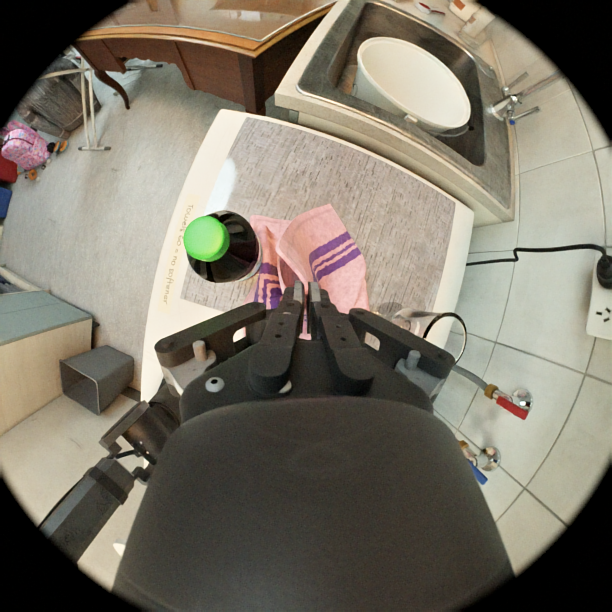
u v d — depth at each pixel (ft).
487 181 1.025
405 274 1.199
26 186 2.615
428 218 1.176
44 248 3.053
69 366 2.537
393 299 1.207
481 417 1.038
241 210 1.055
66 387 2.441
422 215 1.170
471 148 1.140
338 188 1.096
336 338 0.268
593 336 0.472
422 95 1.308
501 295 1.163
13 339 1.362
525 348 0.890
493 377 1.064
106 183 3.173
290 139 1.030
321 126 1.057
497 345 1.108
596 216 0.456
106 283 3.459
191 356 0.267
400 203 1.145
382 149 1.099
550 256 0.797
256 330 0.365
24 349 1.573
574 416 0.457
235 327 0.320
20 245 2.845
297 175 1.063
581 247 0.415
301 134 1.033
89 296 3.423
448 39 0.843
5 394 1.114
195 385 0.204
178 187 3.442
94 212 3.217
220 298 1.097
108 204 3.253
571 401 0.504
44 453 1.277
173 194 3.448
